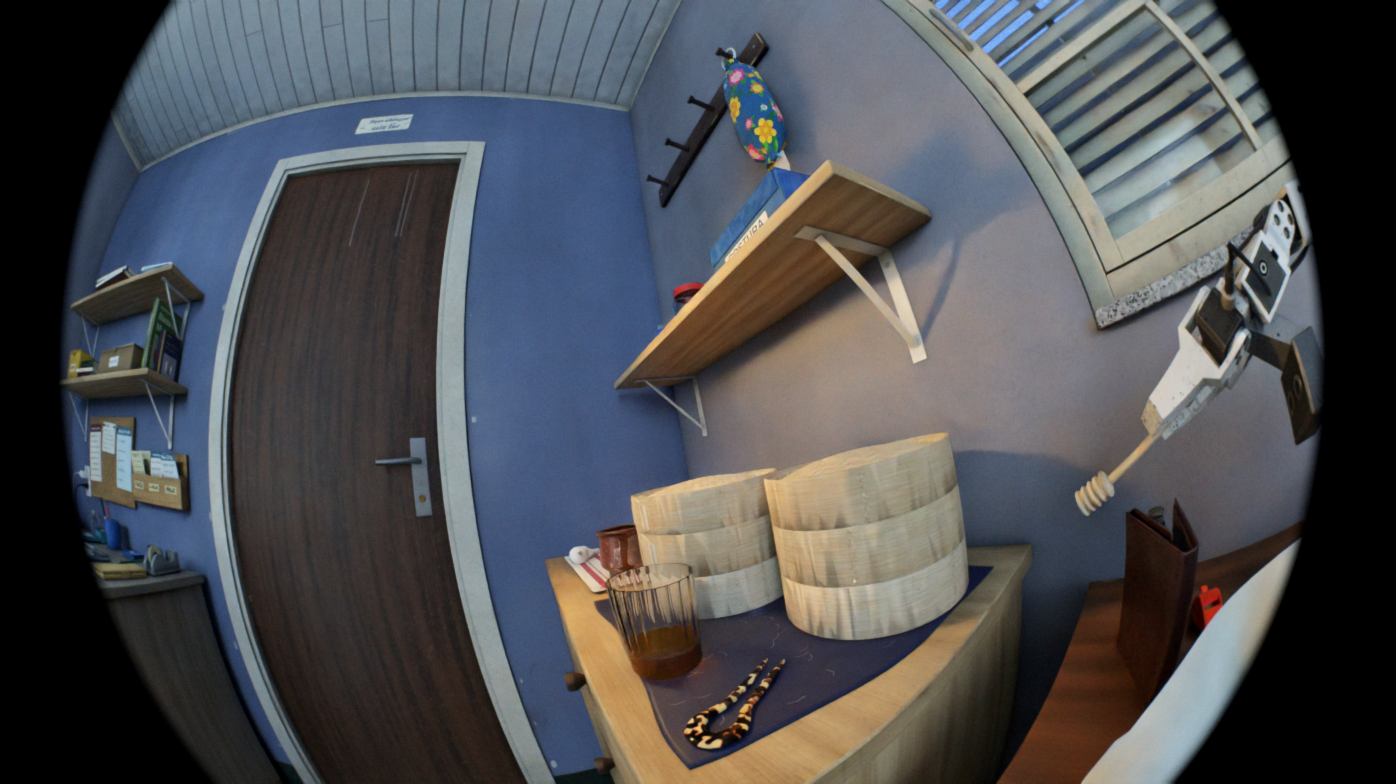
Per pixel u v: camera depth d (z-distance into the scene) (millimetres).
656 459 1037
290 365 646
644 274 1206
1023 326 302
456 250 938
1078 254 244
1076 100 217
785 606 355
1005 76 265
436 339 882
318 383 684
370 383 763
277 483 548
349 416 712
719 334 700
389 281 852
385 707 485
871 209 365
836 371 565
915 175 402
